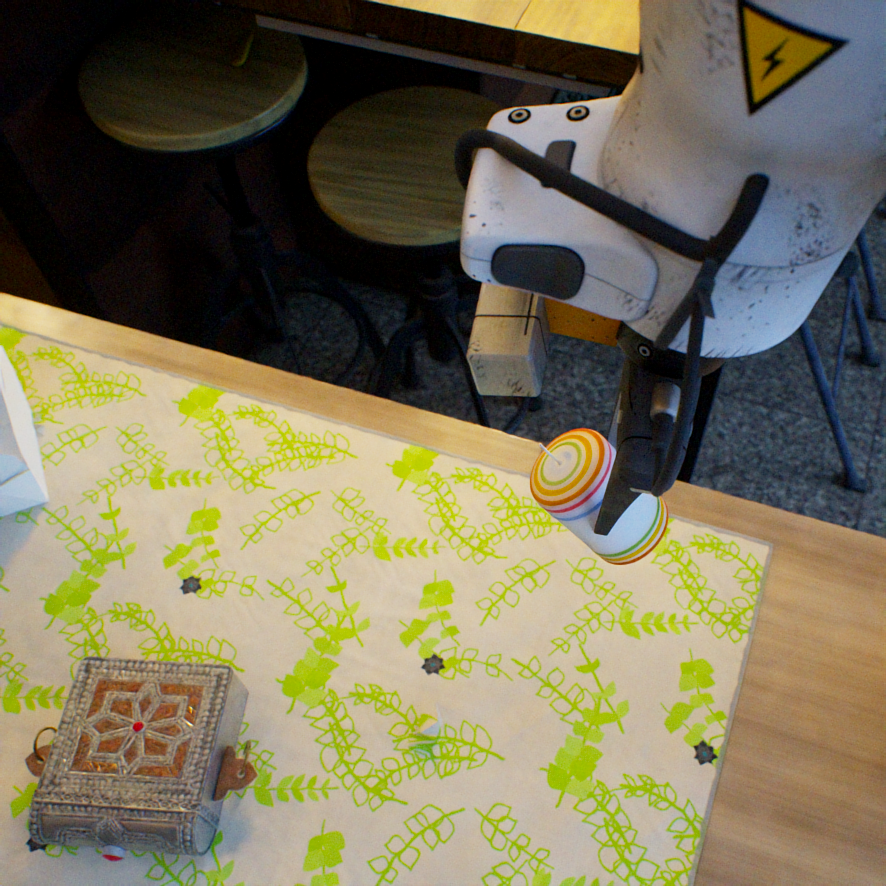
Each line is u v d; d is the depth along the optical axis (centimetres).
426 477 85.4
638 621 77.9
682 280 28.1
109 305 145.3
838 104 21.8
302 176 180.5
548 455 48.5
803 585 79.7
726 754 72.3
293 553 81.4
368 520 83.1
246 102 118.9
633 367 35.8
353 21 85.4
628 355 35.5
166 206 151.7
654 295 29.3
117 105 118.7
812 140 22.7
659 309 29.7
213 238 167.1
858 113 22.0
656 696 74.6
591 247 28.5
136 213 145.2
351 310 170.6
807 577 80.1
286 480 85.3
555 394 185.9
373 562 80.9
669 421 34.3
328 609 78.7
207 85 120.6
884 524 170.2
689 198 25.9
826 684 75.1
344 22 85.8
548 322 35.2
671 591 79.4
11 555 81.4
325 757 72.2
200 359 92.8
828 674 75.6
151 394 90.5
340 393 90.5
